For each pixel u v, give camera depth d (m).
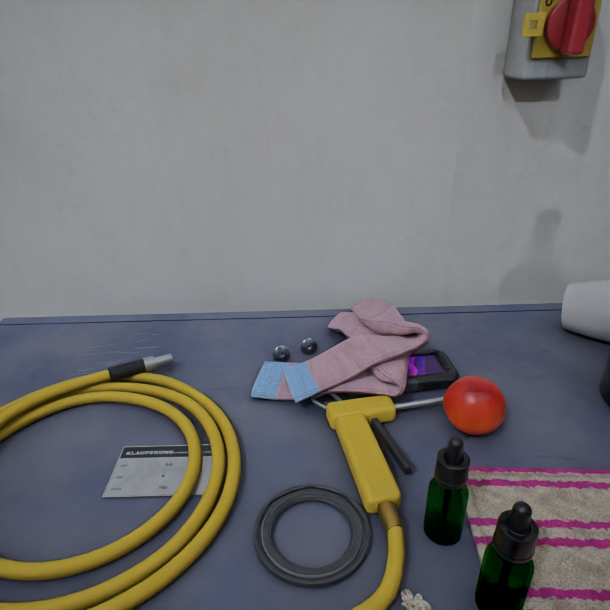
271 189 0.749
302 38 0.657
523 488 0.409
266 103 0.693
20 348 0.633
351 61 0.670
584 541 0.364
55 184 0.742
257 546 0.365
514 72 0.641
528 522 0.281
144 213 0.764
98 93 0.685
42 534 0.386
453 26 0.652
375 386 0.501
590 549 0.358
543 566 0.347
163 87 0.682
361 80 0.681
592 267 0.815
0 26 0.646
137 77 0.676
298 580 0.341
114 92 0.684
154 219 0.768
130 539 0.367
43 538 0.383
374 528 0.384
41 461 0.456
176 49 0.661
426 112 0.701
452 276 0.819
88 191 0.747
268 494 0.415
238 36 0.655
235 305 0.839
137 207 0.759
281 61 0.669
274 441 0.472
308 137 0.715
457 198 0.758
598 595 0.328
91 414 0.513
